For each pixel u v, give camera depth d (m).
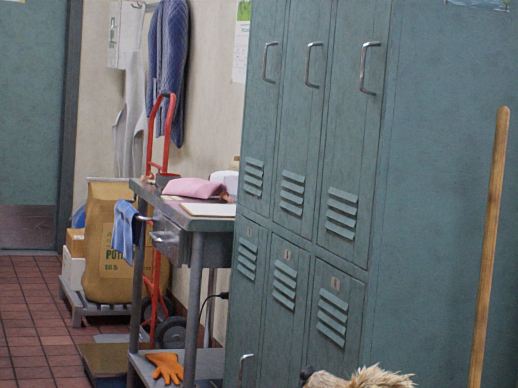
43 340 4.483
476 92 1.924
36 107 6.328
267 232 2.482
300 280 2.253
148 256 4.778
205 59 4.506
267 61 2.524
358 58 1.986
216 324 4.200
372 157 1.908
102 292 4.746
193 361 2.886
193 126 4.672
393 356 1.948
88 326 4.773
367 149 1.931
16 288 5.416
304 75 2.271
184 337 4.351
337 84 2.084
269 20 2.520
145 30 5.799
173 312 4.751
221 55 4.259
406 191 1.903
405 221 1.912
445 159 1.922
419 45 1.866
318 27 2.197
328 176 2.115
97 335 4.605
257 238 2.555
